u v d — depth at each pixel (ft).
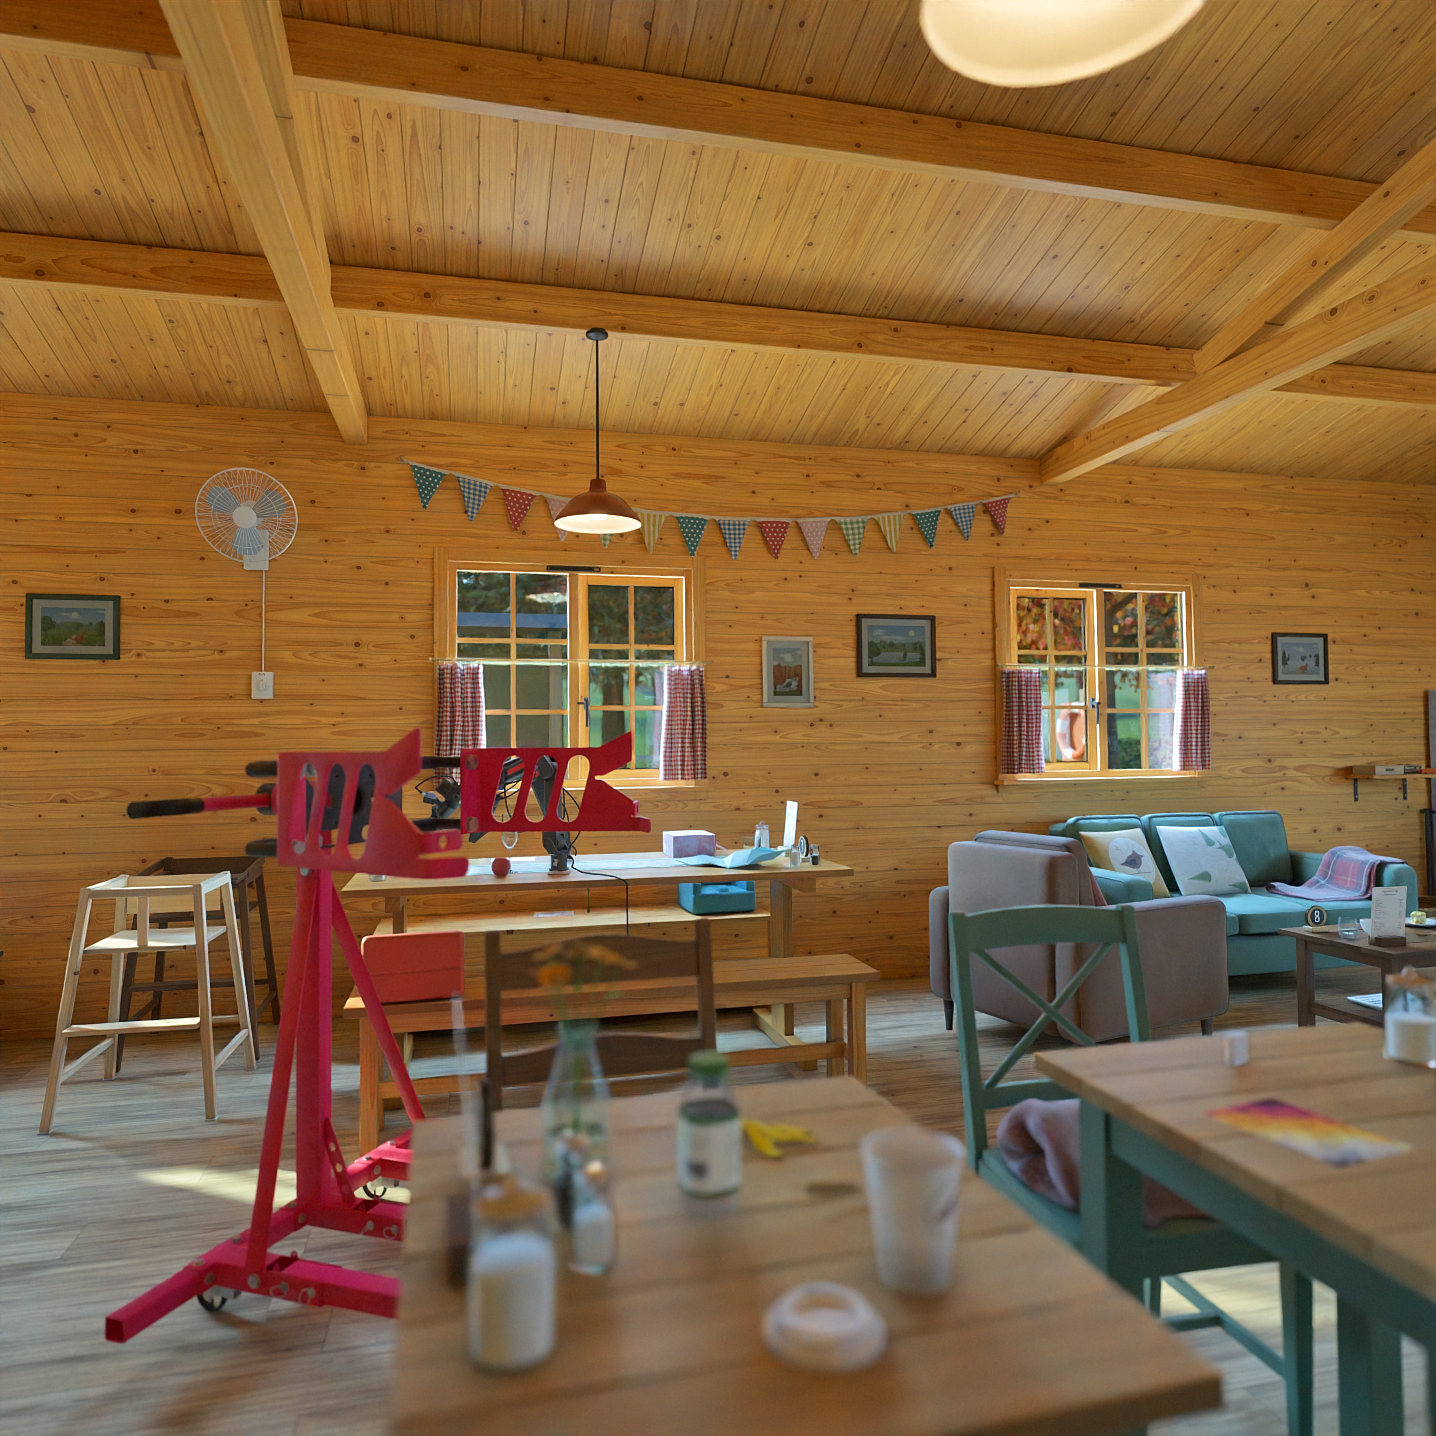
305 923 7.758
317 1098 7.832
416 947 9.813
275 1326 6.886
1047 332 14.313
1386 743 19.478
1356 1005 13.020
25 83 9.496
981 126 10.617
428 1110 10.935
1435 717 19.672
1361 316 11.427
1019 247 12.599
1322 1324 6.789
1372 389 15.616
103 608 14.173
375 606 15.077
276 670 14.712
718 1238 3.114
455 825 8.784
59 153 10.277
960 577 17.419
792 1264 2.959
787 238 12.156
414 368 14.124
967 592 17.441
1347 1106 4.170
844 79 10.062
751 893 14.819
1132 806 18.074
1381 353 15.396
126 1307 6.395
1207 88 10.473
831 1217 3.230
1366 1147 3.749
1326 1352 6.480
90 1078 12.107
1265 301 12.829
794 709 16.605
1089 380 15.567
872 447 17.088
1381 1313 3.248
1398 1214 3.224
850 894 16.723
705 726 16.053
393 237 11.705
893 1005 15.090
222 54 6.577
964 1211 3.276
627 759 8.857
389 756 5.985
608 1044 5.686
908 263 12.728
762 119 10.027
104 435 14.278
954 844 13.511
